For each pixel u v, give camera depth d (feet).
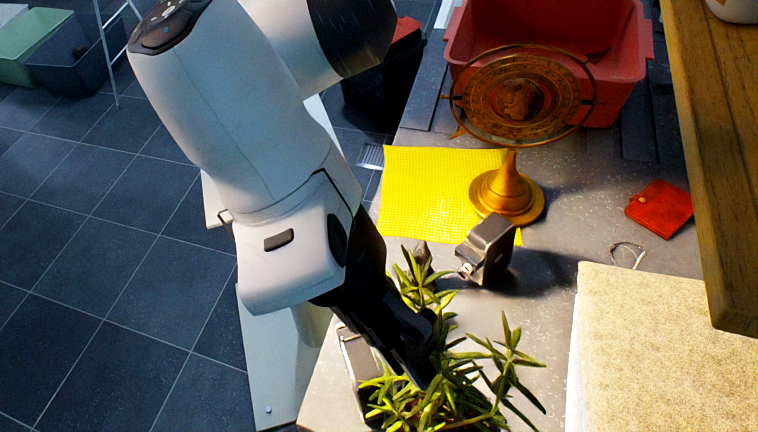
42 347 6.574
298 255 1.018
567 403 2.428
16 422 5.937
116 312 6.754
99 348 6.425
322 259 0.985
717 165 1.306
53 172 8.997
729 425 1.867
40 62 10.620
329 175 1.129
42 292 7.192
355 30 1.222
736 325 1.075
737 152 1.324
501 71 2.752
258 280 1.032
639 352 2.084
